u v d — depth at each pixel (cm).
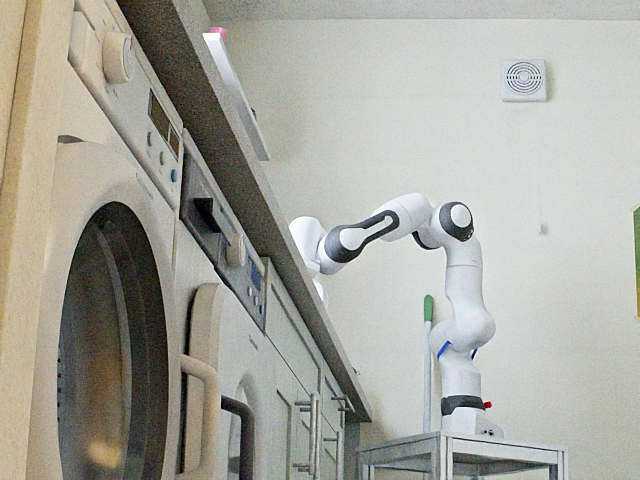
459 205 330.7
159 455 118.9
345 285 386.4
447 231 330.1
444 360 330.0
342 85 405.2
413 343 382.0
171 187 136.4
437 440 296.9
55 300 85.6
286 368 223.8
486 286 387.6
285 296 222.8
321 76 405.9
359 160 398.0
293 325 237.1
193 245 149.4
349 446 370.9
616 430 376.3
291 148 398.6
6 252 65.9
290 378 228.8
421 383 378.6
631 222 394.8
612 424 376.7
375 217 313.7
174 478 121.4
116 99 114.0
